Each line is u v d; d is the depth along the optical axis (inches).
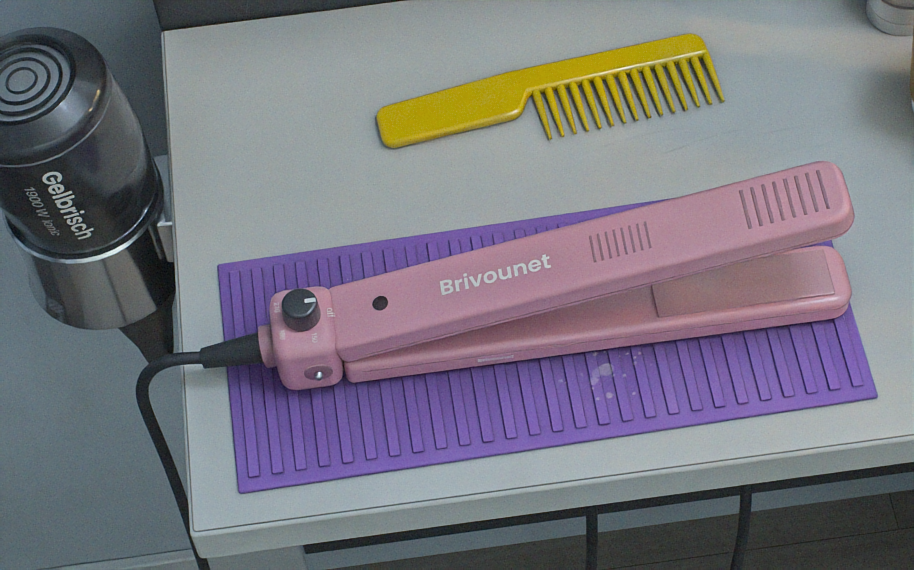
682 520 74.73
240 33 44.79
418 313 38.03
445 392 39.41
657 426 38.80
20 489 65.58
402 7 45.01
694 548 74.13
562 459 38.63
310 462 38.69
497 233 41.35
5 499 66.05
